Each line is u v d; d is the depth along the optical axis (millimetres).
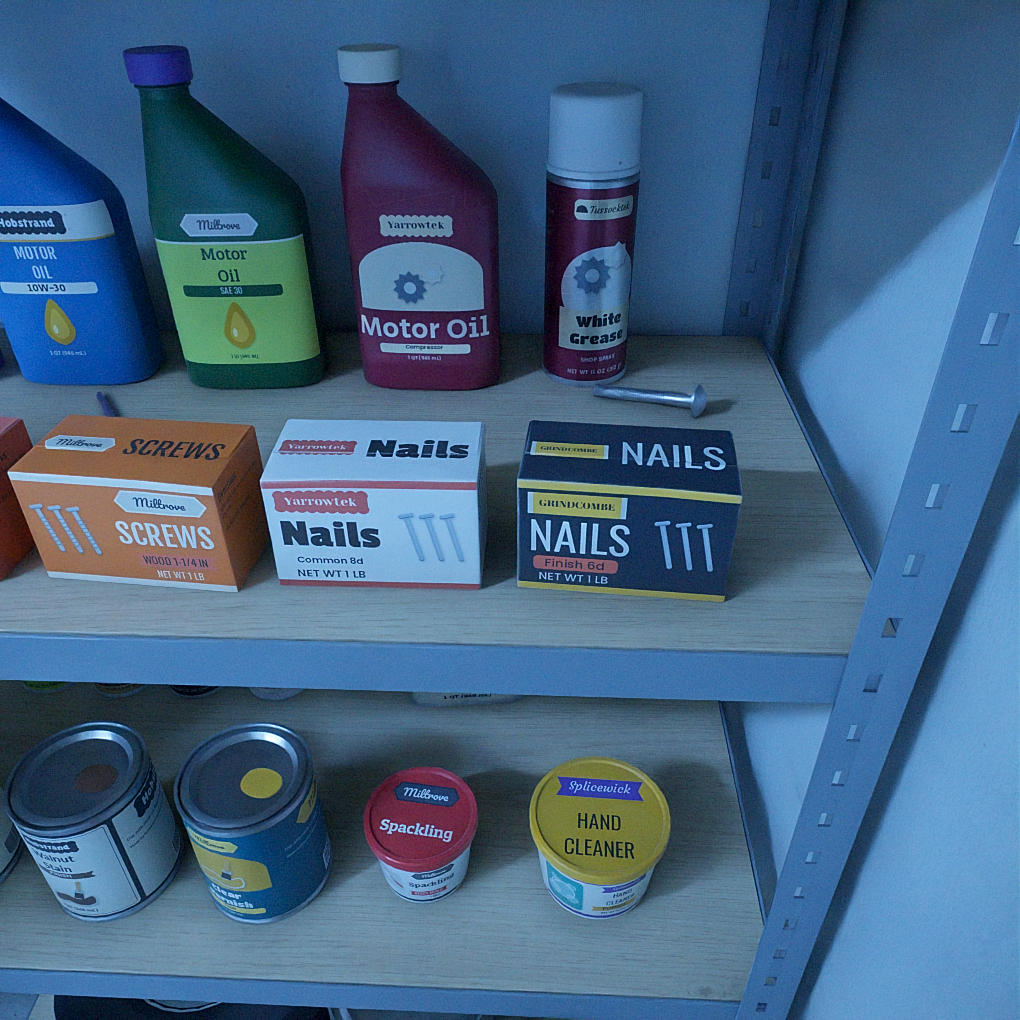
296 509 442
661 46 626
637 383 667
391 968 657
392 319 627
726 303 726
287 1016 908
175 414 634
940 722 443
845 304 597
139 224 721
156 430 471
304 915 692
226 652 443
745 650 429
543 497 433
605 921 686
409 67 642
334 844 744
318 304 657
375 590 469
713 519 427
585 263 607
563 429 467
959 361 328
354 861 731
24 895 709
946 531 374
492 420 622
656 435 461
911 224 491
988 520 399
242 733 688
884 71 535
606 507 431
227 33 635
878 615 404
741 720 880
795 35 609
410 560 457
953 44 443
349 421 477
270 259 606
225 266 607
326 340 740
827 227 639
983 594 403
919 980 462
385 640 438
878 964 517
